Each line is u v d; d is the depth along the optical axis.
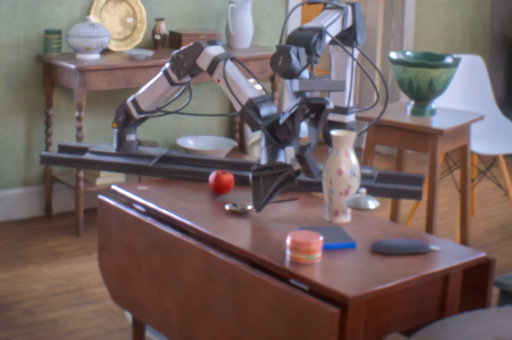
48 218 4.485
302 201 2.410
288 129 2.239
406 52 2.989
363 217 2.288
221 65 2.427
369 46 6.042
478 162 5.839
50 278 3.732
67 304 3.483
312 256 1.960
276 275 2.015
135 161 2.603
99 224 2.465
